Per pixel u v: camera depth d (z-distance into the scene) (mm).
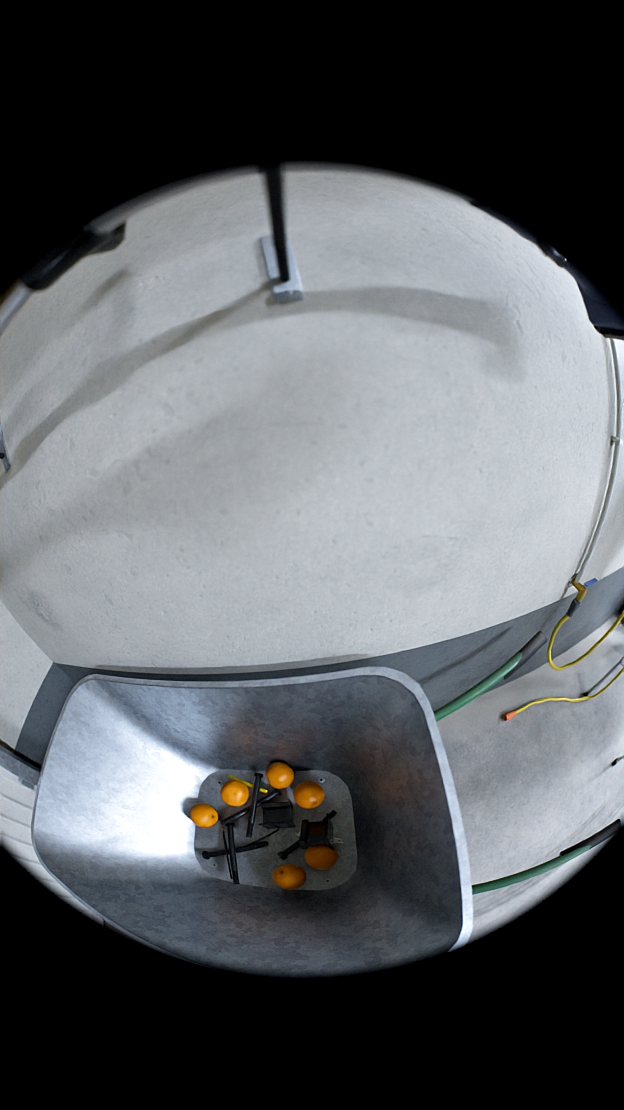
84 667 547
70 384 149
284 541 311
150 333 142
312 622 404
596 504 256
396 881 141
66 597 361
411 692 344
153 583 344
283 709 408
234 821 356
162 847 238
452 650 495
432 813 188
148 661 486
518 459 234
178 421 213
